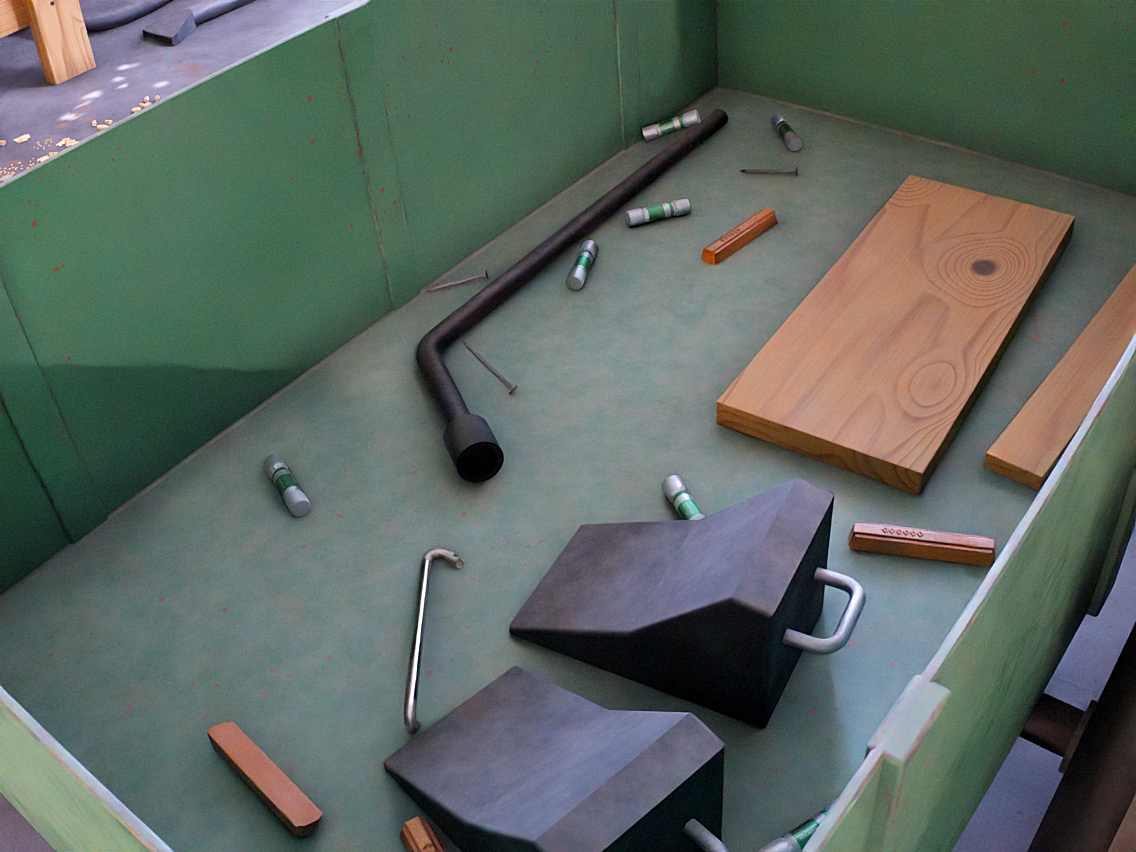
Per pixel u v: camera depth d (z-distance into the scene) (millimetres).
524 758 538
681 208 955
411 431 783
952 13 946
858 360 767
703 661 567
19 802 531
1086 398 728
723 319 848
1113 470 476
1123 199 931
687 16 1064
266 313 792
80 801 338
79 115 1903
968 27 944
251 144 729
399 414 798
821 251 905
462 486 737
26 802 499
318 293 825
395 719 605
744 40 1098
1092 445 397
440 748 571
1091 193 941
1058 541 412
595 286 895
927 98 1008
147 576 700
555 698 575
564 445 758
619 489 722
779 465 725
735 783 557
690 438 752
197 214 716
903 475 691
